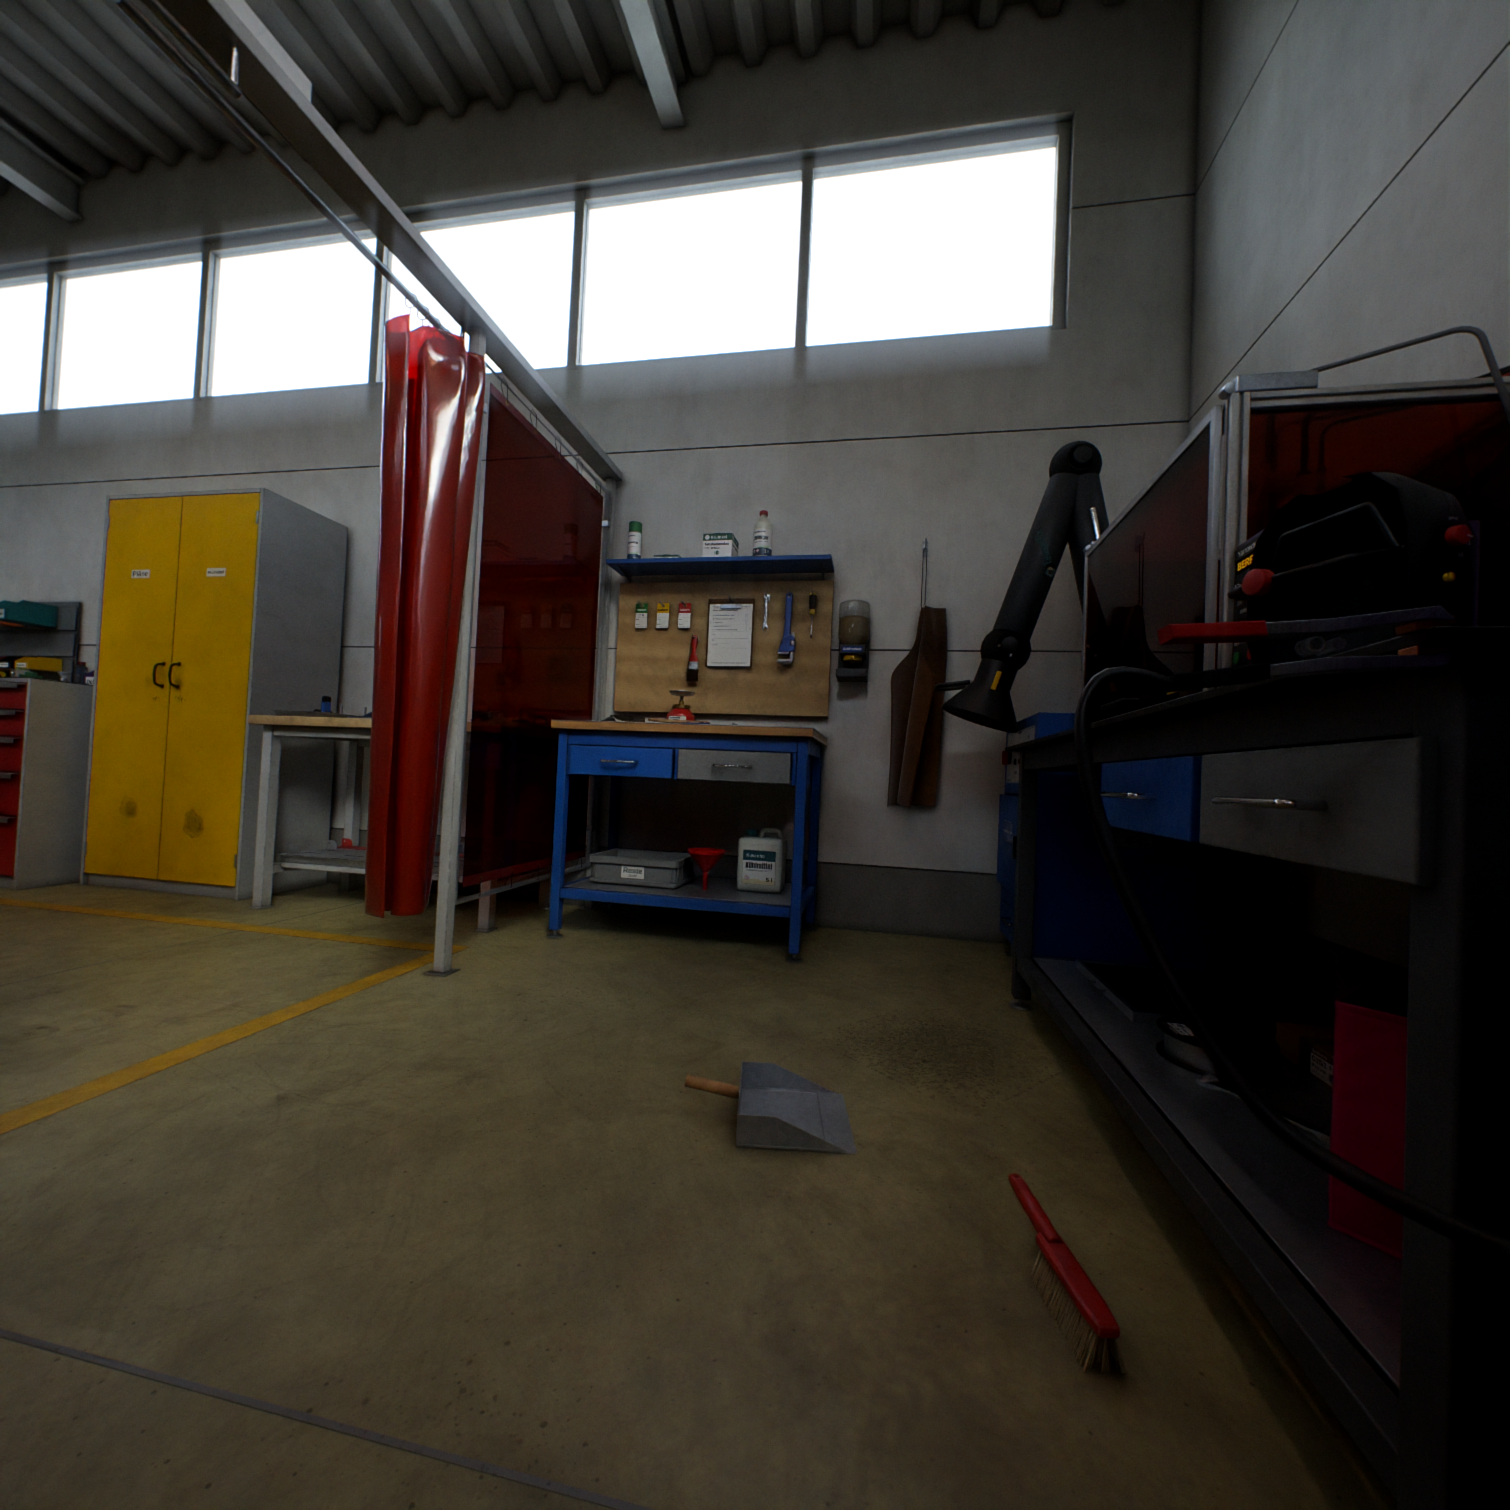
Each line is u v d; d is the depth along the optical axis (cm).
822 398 315.5
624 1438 68.0
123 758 323.7
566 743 267.6
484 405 223.9
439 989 199.8
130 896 306.2
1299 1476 67.2
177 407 391.5
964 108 306.8
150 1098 130.0
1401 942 157.4
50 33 333.7
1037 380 296.6
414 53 328.6
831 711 309.9
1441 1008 50.8
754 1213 103.9
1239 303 245.0
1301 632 50.6
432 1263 90.5
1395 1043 76.9
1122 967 191.1
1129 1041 139.4
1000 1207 108.1
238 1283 85.6
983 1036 181.9
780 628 311.7
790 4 306.6
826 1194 109.5
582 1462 65.5
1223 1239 81.2
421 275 197.3
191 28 132.7
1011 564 296.2
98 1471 62.7
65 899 294.5
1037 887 222.5
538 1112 131.3
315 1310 82.0
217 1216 97.8
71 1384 71.1
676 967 233.4
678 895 260.8
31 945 225.1
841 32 318.4
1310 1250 77.1
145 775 320.7
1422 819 52.1
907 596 304.8
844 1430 69.9
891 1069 158.3
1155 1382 77.2
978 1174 117.1
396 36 329.0
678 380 330.2
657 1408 71.4
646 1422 69.8
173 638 320.3
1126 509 171.6
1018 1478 65.8
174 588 320.9
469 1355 76.7
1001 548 297.3
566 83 347.8
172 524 322.4
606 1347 78.6
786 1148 122.0
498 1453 66.0
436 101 360.5
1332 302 192.1
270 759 294.9
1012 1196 111.2
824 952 262.6
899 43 313.8
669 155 335.0
